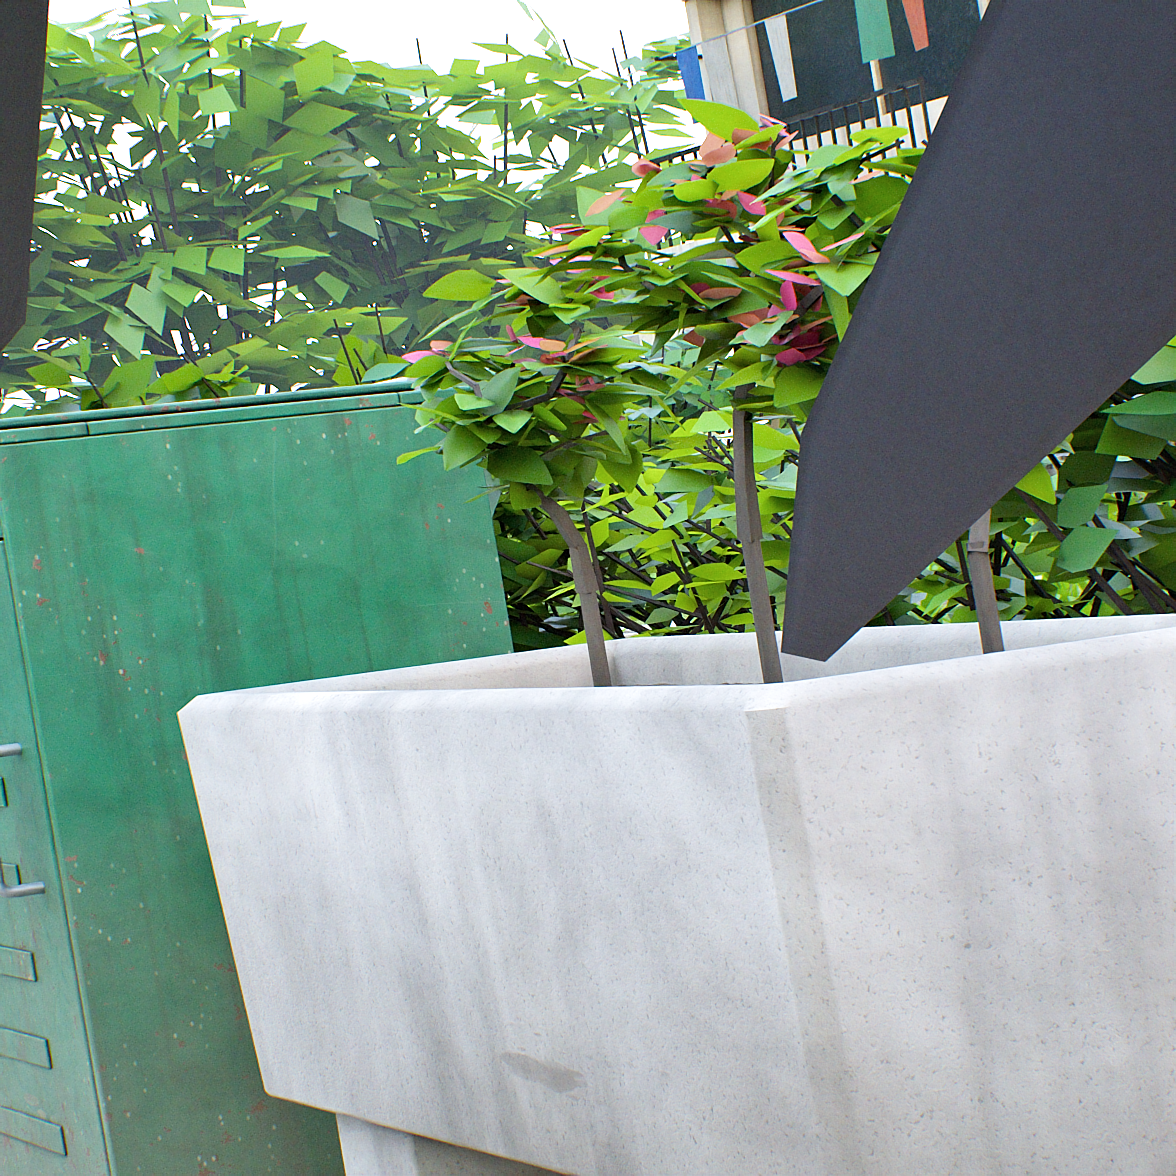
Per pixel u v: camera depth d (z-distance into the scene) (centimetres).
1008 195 8.5
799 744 193.1
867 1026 195.1
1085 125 8.2
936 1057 197.2
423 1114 247.3
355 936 251.7
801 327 226.5
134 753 291.7
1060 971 200.9
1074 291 8.9
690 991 206.3
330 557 300.4
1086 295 8.9
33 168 12.1
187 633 294.3
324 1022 260.8
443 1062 242.0
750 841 195.9
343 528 301.0
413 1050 246.4
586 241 244.3
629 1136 217.9
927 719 196.9
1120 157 8.3
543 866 220.9
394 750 238.3
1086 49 7.9
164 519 293.8
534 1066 228.5
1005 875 199.2
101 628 290.9
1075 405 9.4
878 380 9.5
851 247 223.7
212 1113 293.2
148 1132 290.6
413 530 304.0
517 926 226.3
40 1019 300.5
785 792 193.1
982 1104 198.5
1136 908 203.3
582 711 211.4
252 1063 295.0
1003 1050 199.2
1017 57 8.0
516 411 264.1
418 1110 247.9
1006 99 8.2
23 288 12.4
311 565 299.5
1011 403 9.5
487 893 229.4
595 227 247.1
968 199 8.6
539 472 264.7
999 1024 199.1
